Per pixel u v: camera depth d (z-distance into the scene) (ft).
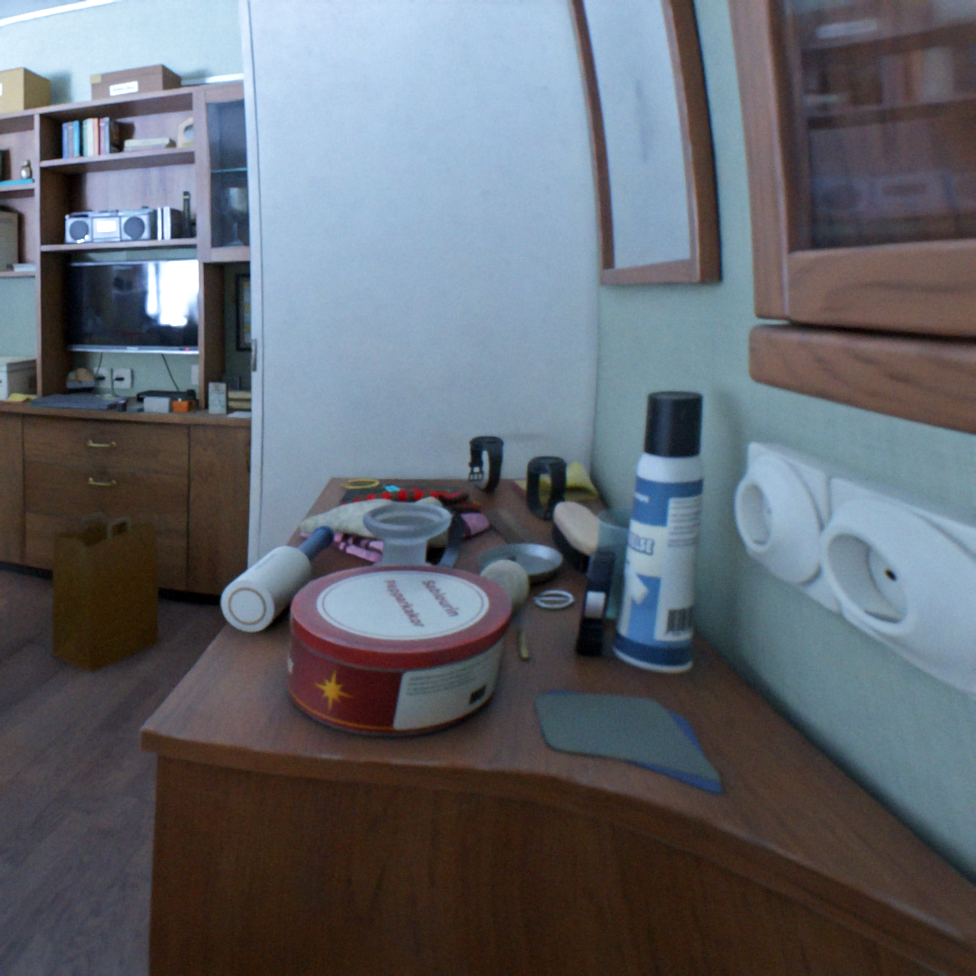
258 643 1.899
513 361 3.426
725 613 1.426
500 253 3.479
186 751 1.422
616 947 1.015
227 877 1.367
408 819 1.191
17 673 6.829
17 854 3.907
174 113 10.100
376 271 3.794
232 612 2.017
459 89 3.585
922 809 1.012
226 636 1.965
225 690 1.639
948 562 0.834
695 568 1.326
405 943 1.170
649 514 1.385
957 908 0.882
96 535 7.636
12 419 9.653
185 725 1.481
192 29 10.083
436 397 3.617
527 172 3.410
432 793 1.175
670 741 1.097
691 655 1.329
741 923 0.948
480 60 3.525
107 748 5.379
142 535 7.510
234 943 1.344
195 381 9.914
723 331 1.524
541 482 2.854
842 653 1.091
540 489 2.874
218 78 9.845
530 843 1.076
